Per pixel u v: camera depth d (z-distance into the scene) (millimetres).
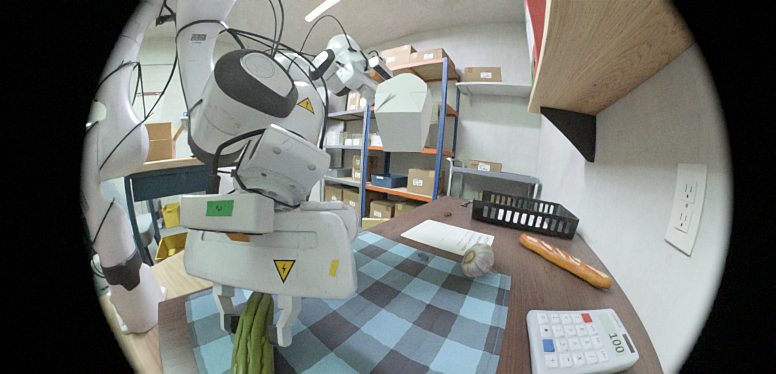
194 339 63
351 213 169
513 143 1682
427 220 522
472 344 144
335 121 2989
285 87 160
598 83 219
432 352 137
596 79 211
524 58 1440
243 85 115
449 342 149
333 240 140
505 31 1460
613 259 226
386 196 2585
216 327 94
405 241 385
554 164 923
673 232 70
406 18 1685
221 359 65
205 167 648
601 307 146
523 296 213
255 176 139
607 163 316
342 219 165
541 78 309
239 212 87
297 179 151
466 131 1921
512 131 1668
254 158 118
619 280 182
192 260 98
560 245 373
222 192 2026
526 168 1645
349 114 2329
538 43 311
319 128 229
